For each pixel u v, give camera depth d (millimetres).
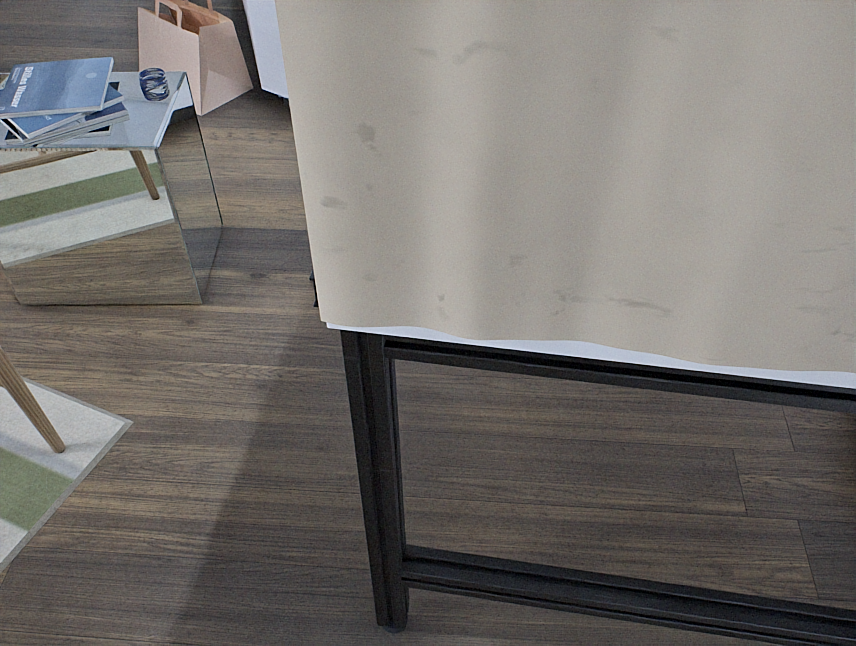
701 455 1661
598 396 1773
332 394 1786
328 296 813
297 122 678
